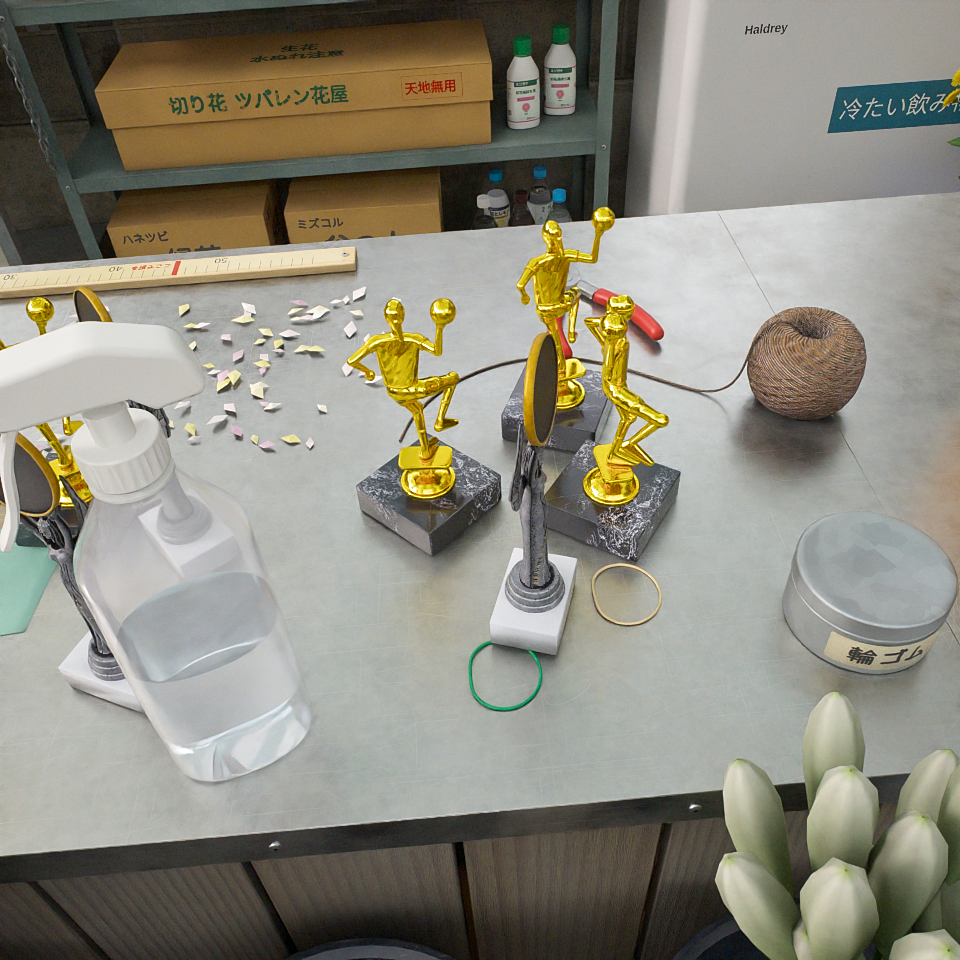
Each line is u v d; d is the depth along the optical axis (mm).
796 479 615
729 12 1611
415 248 866
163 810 462
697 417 666
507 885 543
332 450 659
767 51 1664
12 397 306
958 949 279
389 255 858
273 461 653
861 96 1735
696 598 545
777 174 1836
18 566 590
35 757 488
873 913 315
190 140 1900
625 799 456
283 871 506
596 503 575
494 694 503
